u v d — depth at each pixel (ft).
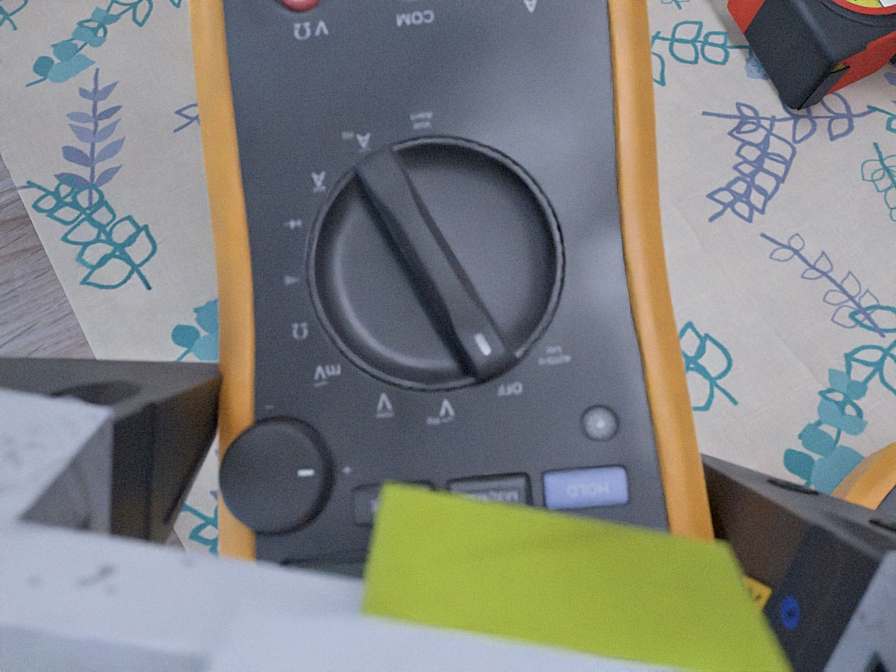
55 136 1.127
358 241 0.441
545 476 0.409
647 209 0.425
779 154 1.072
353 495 0.418
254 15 0.451
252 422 0.427
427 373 0.427
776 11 1.051
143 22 1.217
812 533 0.338
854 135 1.087
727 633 0.172
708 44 1.165
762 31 1.091
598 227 0.422
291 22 0.449
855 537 0.350
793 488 0.417
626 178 0.423
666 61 1.153
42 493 0.225
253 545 0.419
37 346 0.989
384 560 0.171
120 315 1.001
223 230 0.441
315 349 0.426
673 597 0.179
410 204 0.411
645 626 0.168
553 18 0.437
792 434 0.910
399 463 0.417
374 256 0.439
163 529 0.371
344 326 0.433
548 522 0.197
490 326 0.405
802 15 1.012
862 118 1.099
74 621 0.181
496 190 0.438
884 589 0.282
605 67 0.432
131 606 0.188
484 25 0.439
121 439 0.285
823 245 1.015
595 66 0.432
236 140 0.446
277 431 0.409
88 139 1.123
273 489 0.406
